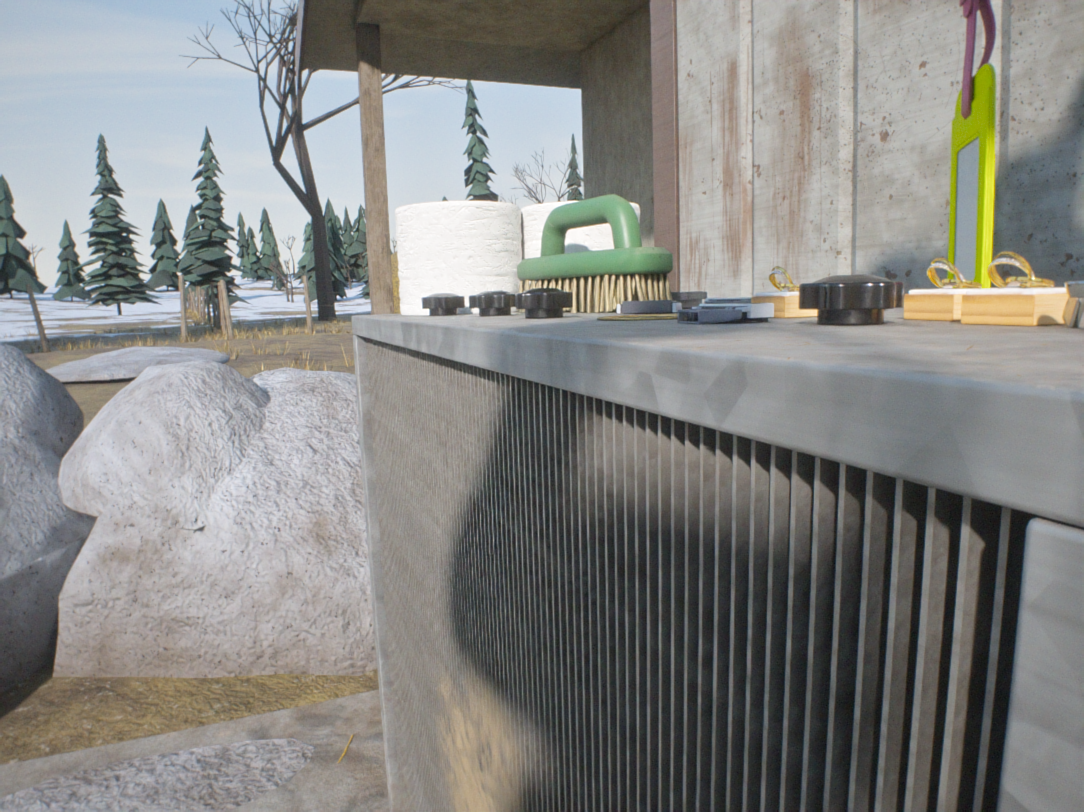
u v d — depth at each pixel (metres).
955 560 0.137
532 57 5.464
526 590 0.354
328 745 1.232
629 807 0.264
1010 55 0.787
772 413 0.158
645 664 0.249
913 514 0.141
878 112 0.967
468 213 0.645
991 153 0.321
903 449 0.126
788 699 0.176
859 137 1.002
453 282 0.652
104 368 7.819
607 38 5.058
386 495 0.718
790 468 0.176
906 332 0.226
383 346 0.662
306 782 1.134
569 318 0.446
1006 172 0.809
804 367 0.148
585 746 0.298
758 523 0.184
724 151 1.287
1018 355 0.145
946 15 0.855
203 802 1.082
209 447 1.584
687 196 1.406
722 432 0.194
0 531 1.531
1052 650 0.103
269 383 1.966
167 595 1.494
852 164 1.031
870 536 0.148
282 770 1.162
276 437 1.715
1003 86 0.805
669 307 0.484
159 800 1.084
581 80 5.489
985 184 0.324
